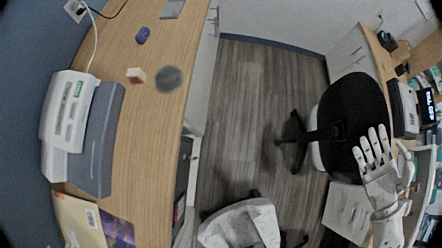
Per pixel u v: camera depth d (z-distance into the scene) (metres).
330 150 0.526
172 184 0.358
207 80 0.960
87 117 0.328
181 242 0.583
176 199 0.549
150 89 0.405
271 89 1.360
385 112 0.237
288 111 1.321
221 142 1.269
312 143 0.805
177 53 0.427
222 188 1.196
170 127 0.385
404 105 0.428
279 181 1.203
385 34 0.565
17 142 0.143
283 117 1.310
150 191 0.352
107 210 0.334
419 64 0.393
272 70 1.399
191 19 0.456
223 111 1.319
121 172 0.360
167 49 0.431
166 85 0.378
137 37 0.394
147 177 0.359
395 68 0.608
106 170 0.330
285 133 1.283
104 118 0.328
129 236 0.318
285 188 1.189
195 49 0.430
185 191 0.732
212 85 1.364
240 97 1.343
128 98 0.400
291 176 1.209
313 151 0.794
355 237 0.537
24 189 0.137
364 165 0.178
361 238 0.476
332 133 0.463
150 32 0.448
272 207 0.817
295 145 1.262
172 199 0.361
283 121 1.303
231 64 1.407
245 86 1.363
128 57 0.429
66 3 0.216
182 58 0.423
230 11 1.083
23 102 0.169
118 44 0.442
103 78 0.416
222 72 1.390
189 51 0.428
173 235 0.506
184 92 0.402
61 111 0.251
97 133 0.320
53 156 0.245
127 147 0.374
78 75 0.282
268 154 1.249
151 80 0.410
